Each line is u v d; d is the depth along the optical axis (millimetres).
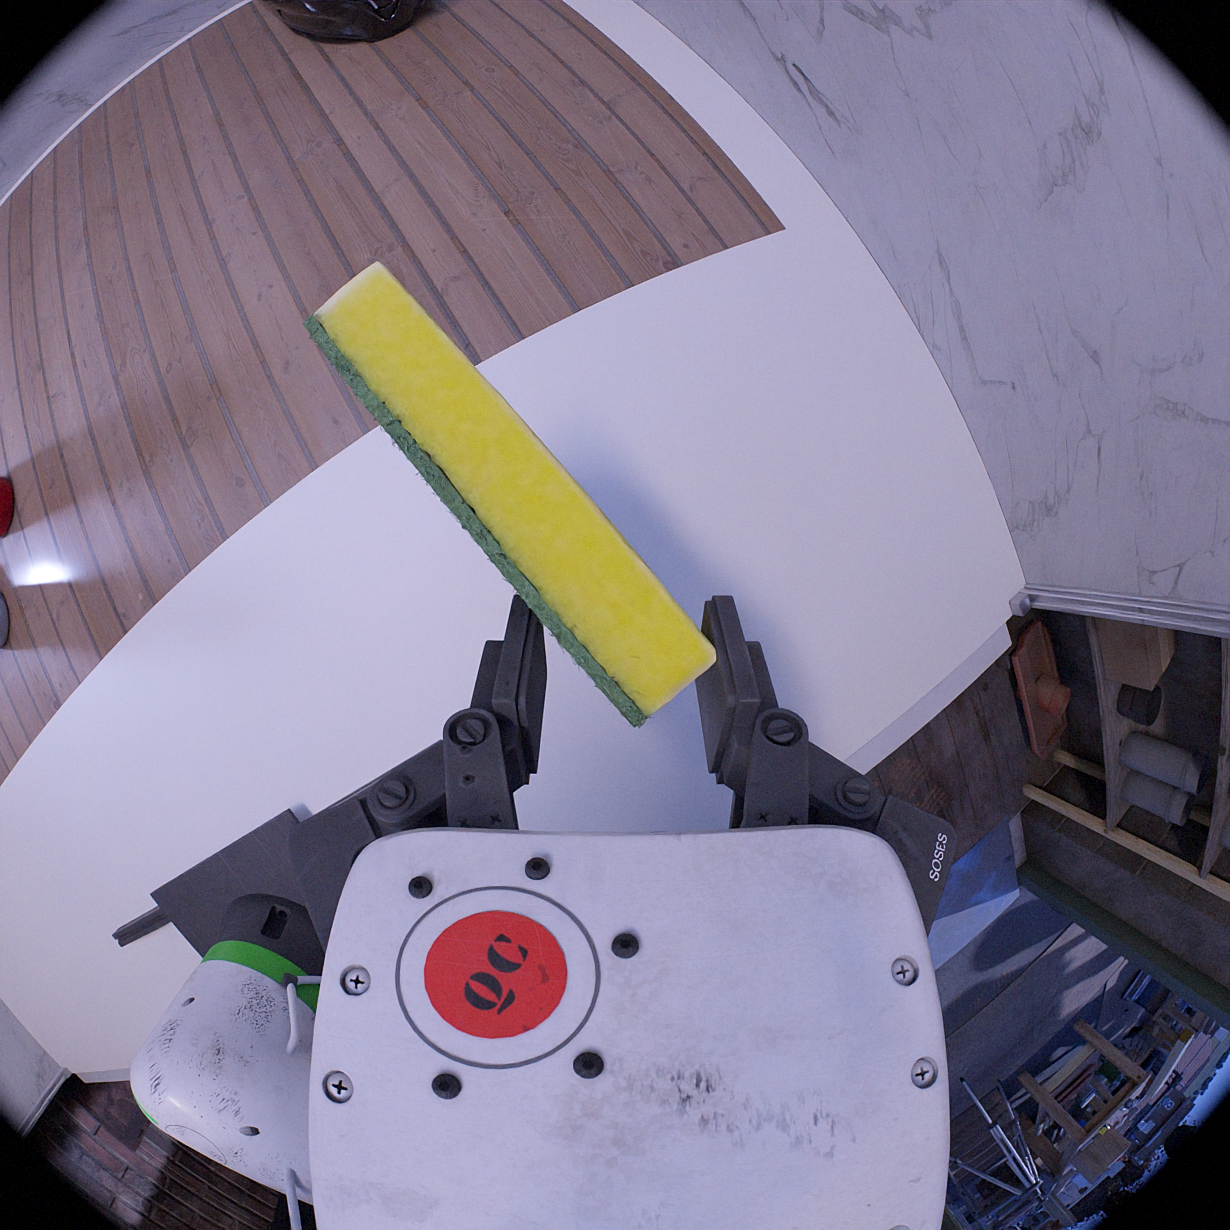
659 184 402
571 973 65
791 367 435
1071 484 366
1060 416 341
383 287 122
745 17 295
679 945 69
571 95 379
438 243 386
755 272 423
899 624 472
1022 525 458
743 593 449
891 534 462
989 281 327
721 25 325
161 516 378
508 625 135
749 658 126
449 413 126
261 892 396
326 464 397
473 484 127
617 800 454
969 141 241
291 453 391
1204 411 193
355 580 409
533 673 132
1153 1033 2155
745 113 402
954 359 426
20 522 346
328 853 94
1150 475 272
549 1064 54
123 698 387
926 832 97
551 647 434
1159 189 128
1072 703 1391
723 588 446
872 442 451
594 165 393
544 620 130
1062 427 345
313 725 416
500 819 95
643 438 426
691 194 407
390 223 378
